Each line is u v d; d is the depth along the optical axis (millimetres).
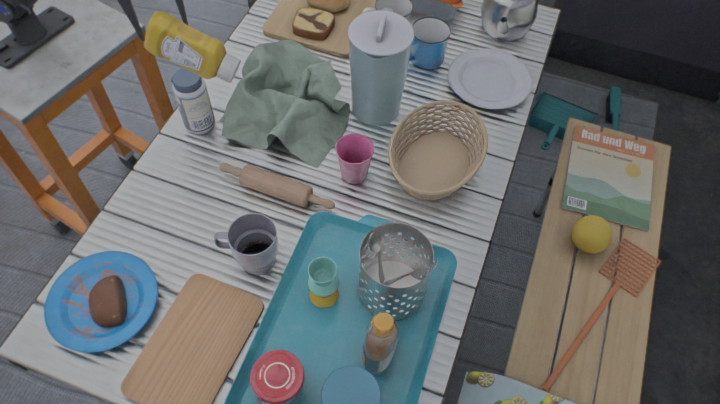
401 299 947
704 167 2113
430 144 1229
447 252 1074
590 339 1316
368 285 949
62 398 1631
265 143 1219
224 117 1213
